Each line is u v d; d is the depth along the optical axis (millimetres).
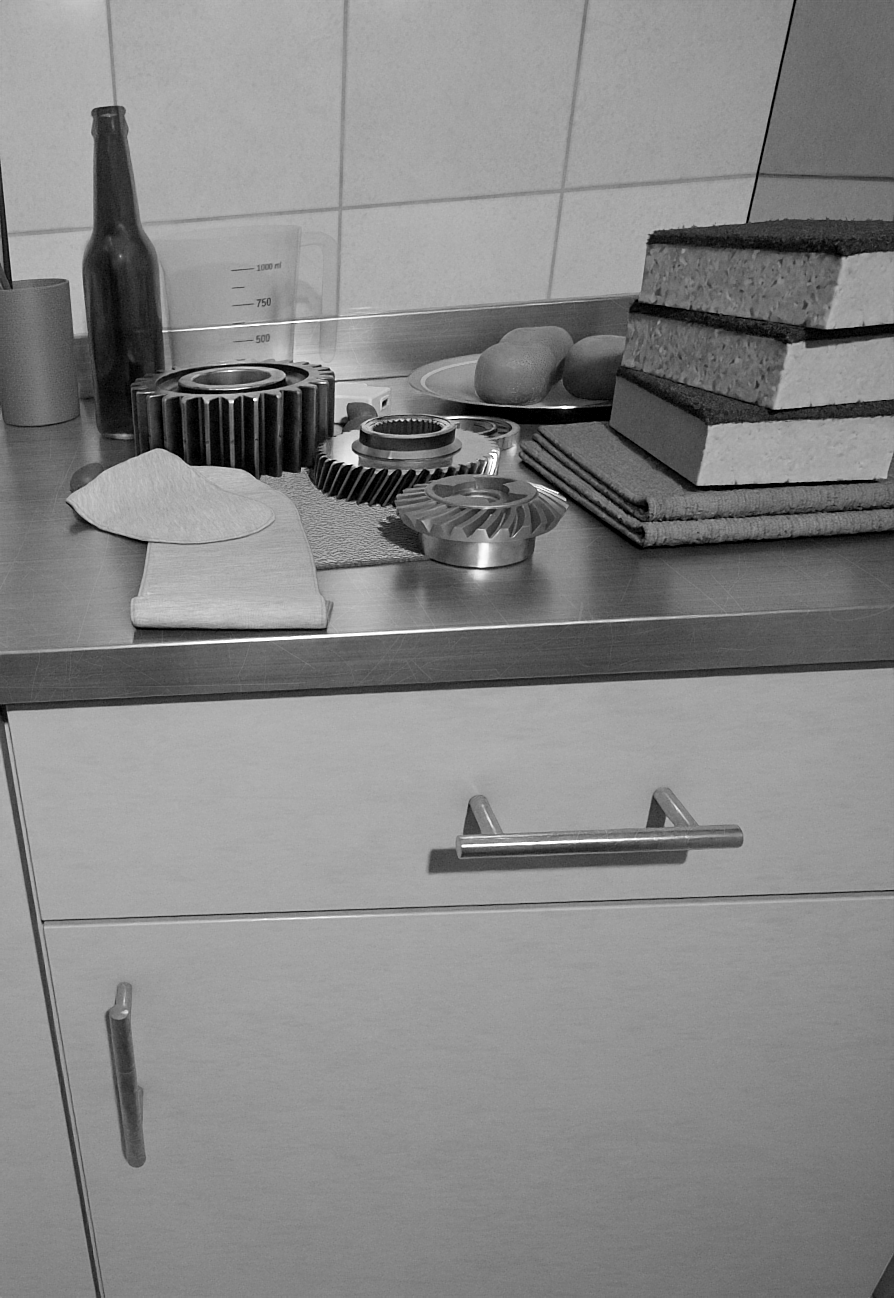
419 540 536
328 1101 643
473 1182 682
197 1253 735
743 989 581
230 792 520
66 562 566
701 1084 624
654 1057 613
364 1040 613
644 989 584
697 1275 731
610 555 516
